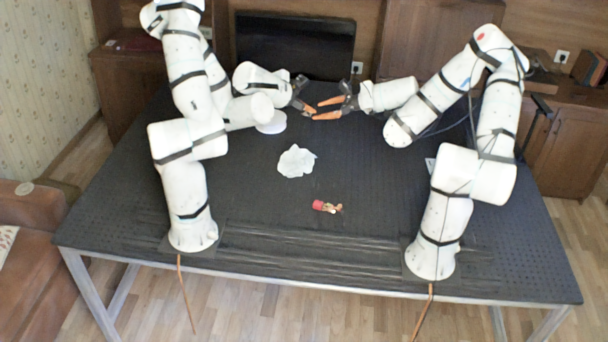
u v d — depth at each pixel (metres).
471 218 1.563
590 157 2.549
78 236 1.405
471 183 1.057
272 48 2.646
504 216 1.577
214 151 1.156
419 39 2.258
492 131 1.089
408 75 2.393
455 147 1.096
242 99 1.347
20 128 2.475
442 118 2.100
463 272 1.366
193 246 1.325
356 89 2.283
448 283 1.274
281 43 2.617
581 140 2.485
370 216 1.552
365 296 2.209
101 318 1.696
